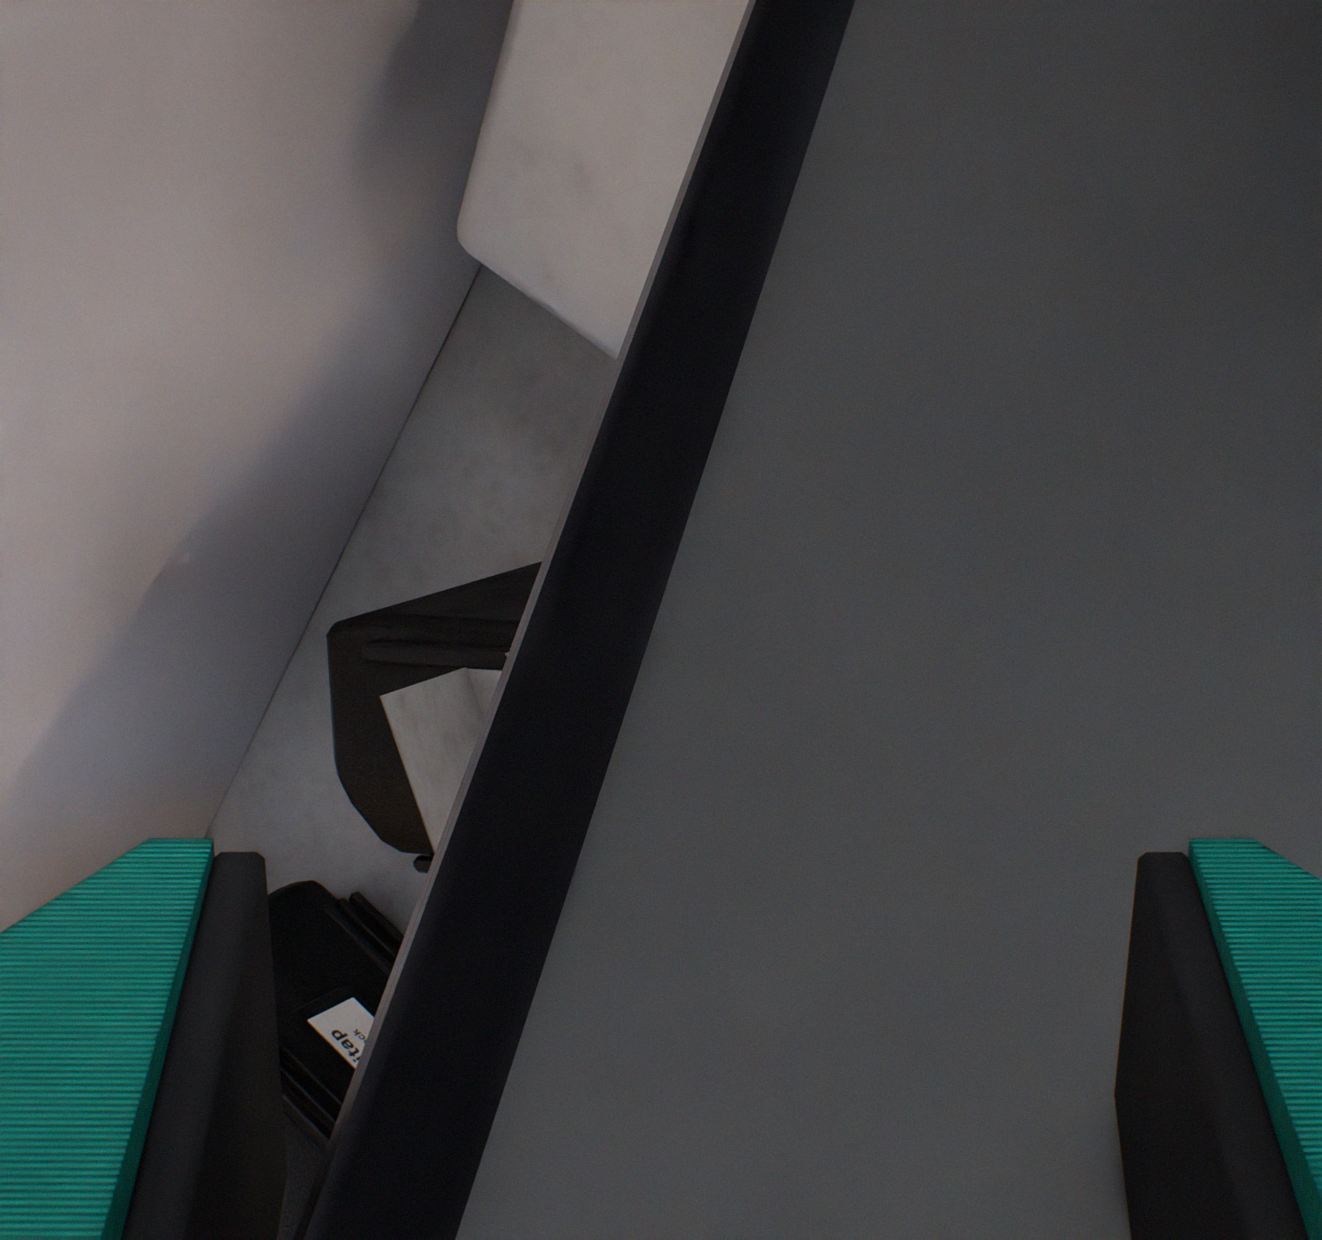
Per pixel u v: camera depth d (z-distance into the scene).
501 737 0.112
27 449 0.494
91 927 0.103
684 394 0.127
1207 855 0.108
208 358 0.518
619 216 0.464
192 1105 0.095
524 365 0.571
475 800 0.110
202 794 0.618
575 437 0.568
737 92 0.142
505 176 0.477
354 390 0.563
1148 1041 0.106
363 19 0.491
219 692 0.597
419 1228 0.098
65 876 0.595
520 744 0.112
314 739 0.613
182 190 0.482
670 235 0.134
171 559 0.551
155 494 0.532
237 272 0.509
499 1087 0.102
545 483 0.573
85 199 0.464
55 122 0.446
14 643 0.527
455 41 0.516
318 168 0.508
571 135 0.463
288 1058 0.545
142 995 0.098
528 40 0.460
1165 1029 0.103
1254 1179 0.091
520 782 0.111
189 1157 0.092
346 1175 0.098
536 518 0.576
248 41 0.471
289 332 0.533
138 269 0.486
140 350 0.501
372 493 0.595
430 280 0.560
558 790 0.111
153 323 0.499
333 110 0.501
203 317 0.509
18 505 0.502
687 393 0.127
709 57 0.438
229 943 0.103
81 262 0.473
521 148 0.471
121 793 0.591
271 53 0.477
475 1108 0.101
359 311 0.547
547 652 0.116
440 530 0.588
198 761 0.608
